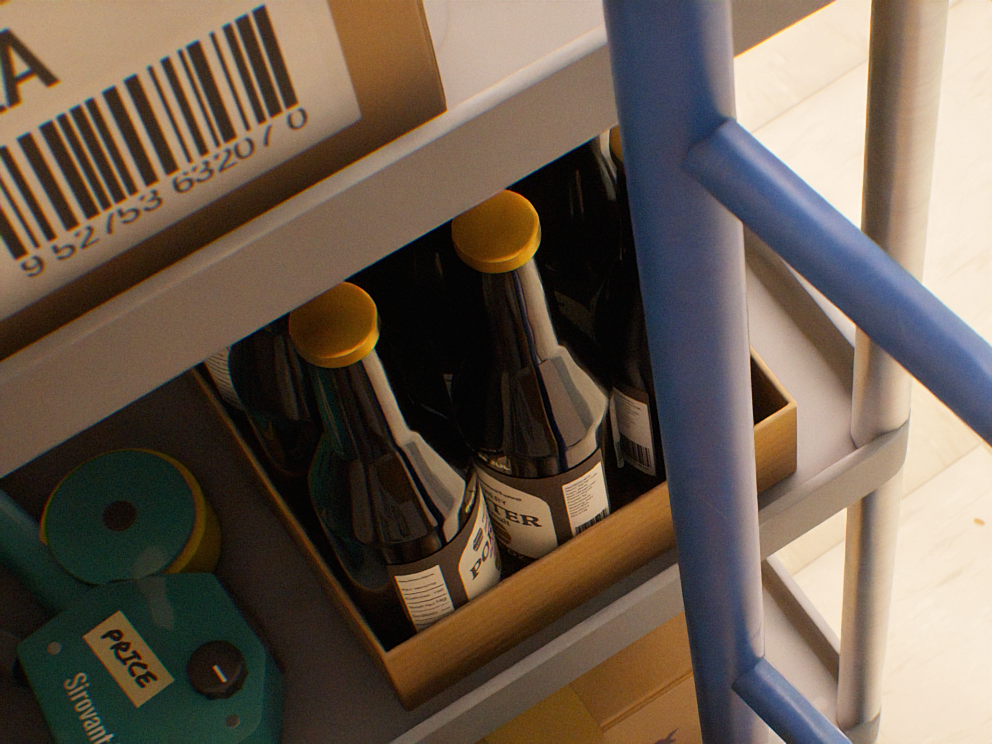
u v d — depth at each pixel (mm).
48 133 509
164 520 894
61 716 858
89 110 512
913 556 1469
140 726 856
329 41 543
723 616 671
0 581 927
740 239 498
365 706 897
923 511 1484
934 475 1495
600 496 857
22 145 507
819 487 911
